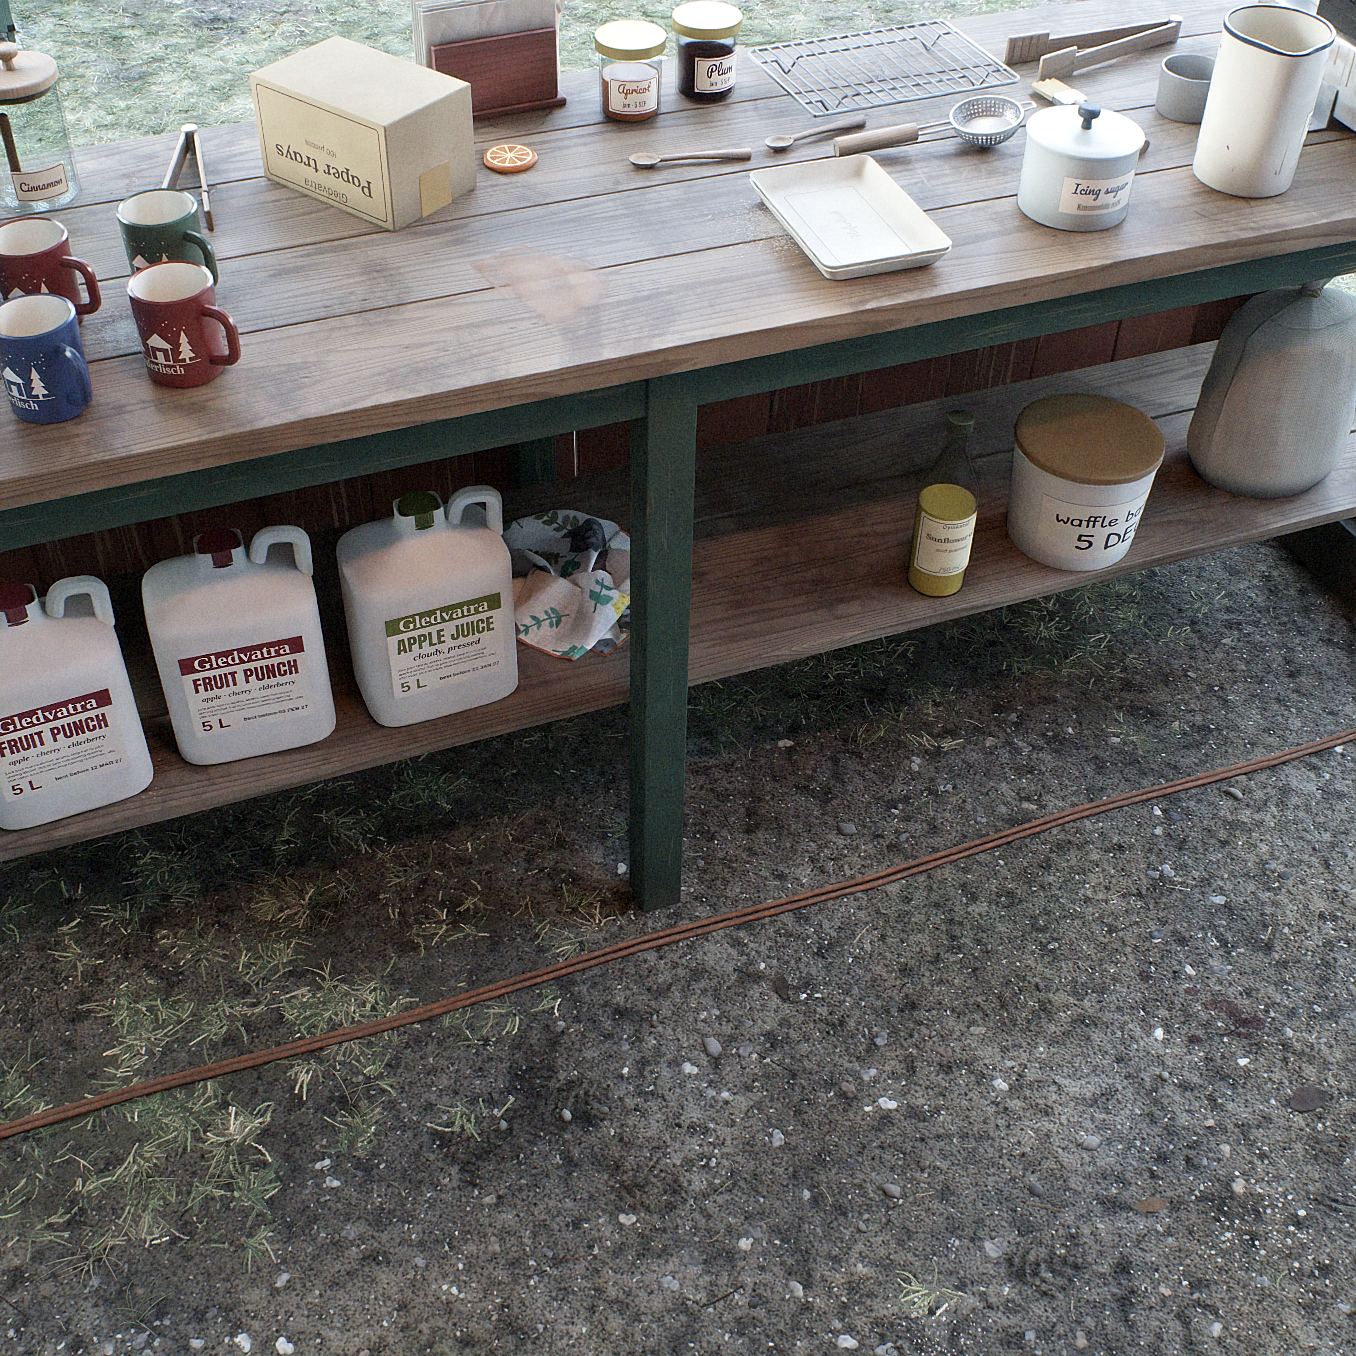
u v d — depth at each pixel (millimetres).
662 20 4429
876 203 1849
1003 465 2430
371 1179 1992
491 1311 1877
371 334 1654
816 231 1801
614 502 2349
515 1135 2039
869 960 2239
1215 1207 1985
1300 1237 1959
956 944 2260
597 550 2222
